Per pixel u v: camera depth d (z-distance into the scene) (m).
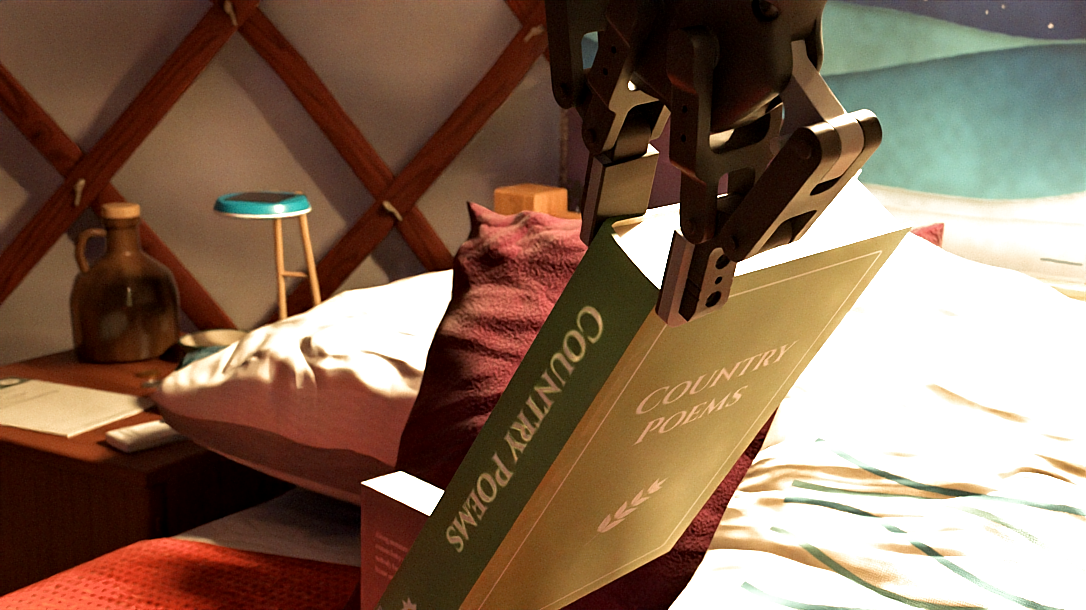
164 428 1.355
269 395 1.173
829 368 0.815
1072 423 0.765
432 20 1.759
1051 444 0.755
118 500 1.311
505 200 1.602
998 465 0.750
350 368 1.138
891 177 1.469
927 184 1.452
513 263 1.002
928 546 0.724
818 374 0.815
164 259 1.822
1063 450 0.750
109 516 1.320
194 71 1.756
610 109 0.401
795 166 0.352
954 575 0.711
